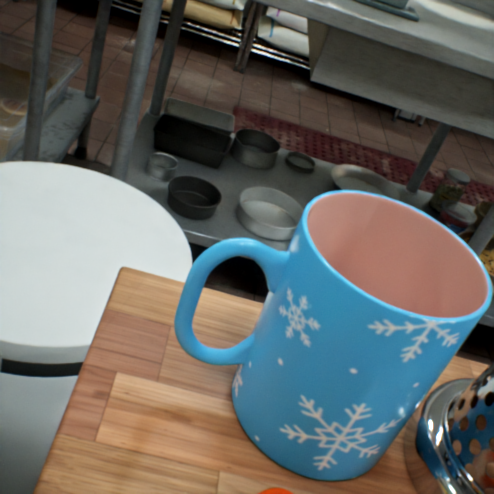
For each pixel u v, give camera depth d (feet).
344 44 4.387
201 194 5.699
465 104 4.582
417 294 1.110
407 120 11.307
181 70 10.149
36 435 2.291
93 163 7.132
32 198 2.540
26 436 2.283
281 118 9.776
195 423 1.058
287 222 5.775
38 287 2.156
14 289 2.118
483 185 9.911
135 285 1.289
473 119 4.645
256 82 10.699
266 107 9.962
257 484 0.999
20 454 2.345
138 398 1.064
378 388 0.899
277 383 0.977
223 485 0.979
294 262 0.923
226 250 0.935
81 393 1.038
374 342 0.851
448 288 1.047
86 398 1.033
